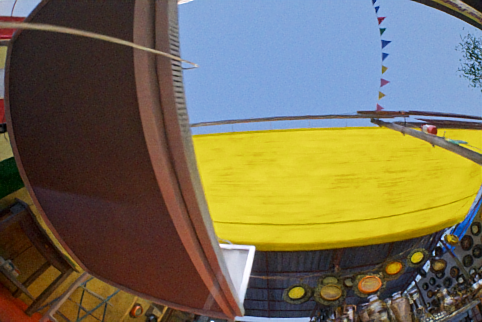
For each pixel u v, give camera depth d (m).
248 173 2.608
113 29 0.296
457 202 2.258
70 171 0.480
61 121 0.414
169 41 0.285
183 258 0.518
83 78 0.352
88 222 0.569
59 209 0.610
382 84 1.779
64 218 0.630
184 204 0.419
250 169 2.583
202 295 0.622
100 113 0.379
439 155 2.034
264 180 2.602
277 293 4.755
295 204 2.670
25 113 0.450
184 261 0.524
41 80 0.378
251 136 2.451
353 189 2.427
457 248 2.276
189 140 0.387
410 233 2.759
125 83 0.342
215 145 2.564
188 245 0.438
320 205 2.610
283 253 4.287
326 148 2.317
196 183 0.401
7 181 0.558
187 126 0.373
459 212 2.361
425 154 2.078
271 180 2.584
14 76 0.402
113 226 0.531
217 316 0.669
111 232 0.551
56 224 0.702
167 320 2.252
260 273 4.575
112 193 0.465
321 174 2.429
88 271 0.871
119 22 0.289
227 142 2.524
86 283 1.242
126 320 1.457
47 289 0.574
